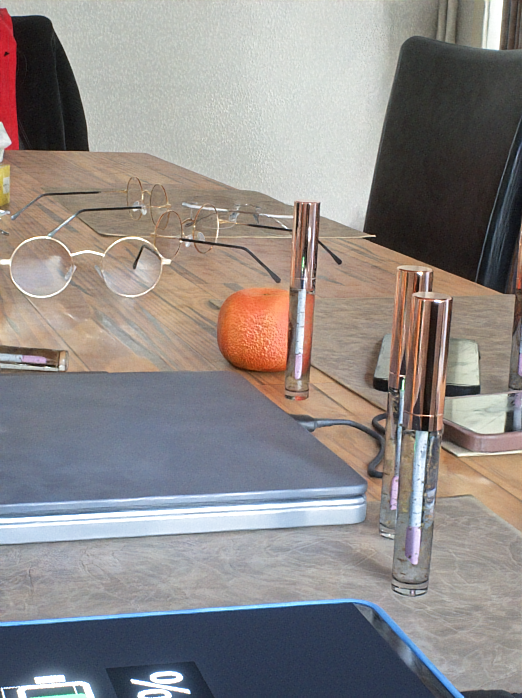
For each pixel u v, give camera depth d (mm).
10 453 659
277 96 4022
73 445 676
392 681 467
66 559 584
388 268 1363
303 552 605
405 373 607
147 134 3930
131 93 3890
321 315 1113
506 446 765
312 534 628
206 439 697
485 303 1198
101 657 474
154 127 3931
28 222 1549
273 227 1391
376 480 713
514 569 598
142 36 3865
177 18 3884
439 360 542
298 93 4039
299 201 834
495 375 942
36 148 3152
